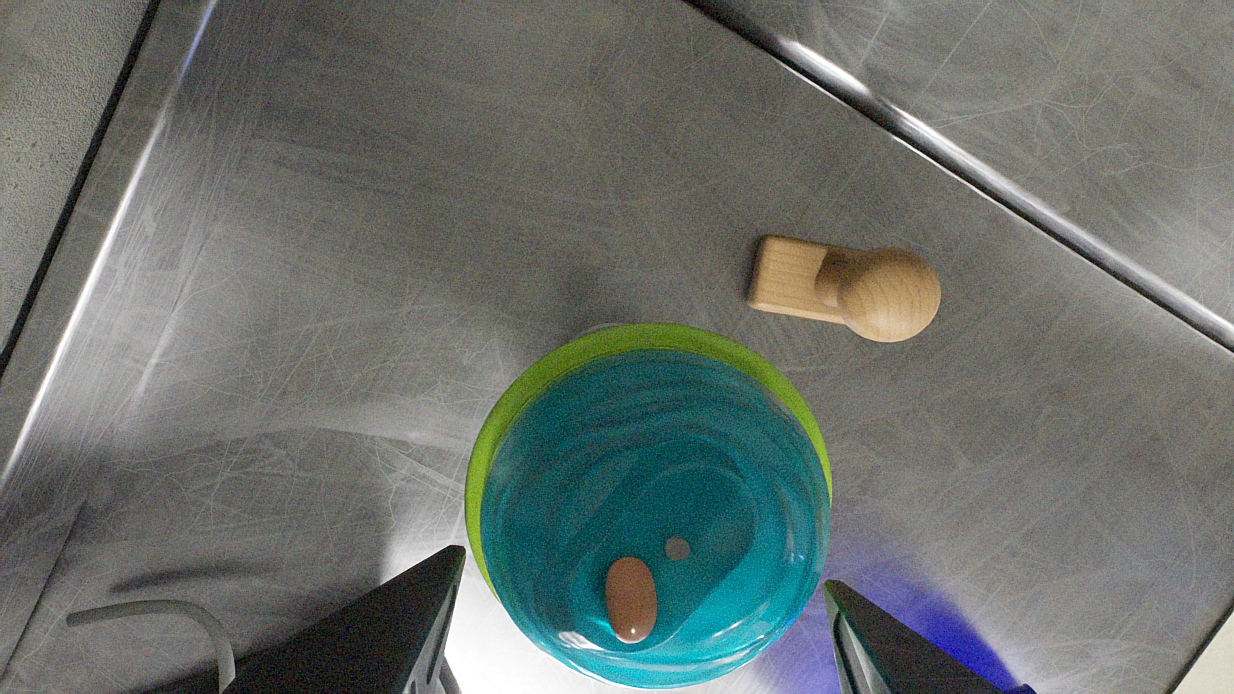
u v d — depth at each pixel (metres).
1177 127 0.271
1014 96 0.266
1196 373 0.303
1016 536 0.316
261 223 0.273
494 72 0.265
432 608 0.133
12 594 0.276
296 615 0.309
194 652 0.310
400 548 0.304
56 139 0.198
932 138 0.270
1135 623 0.328
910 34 0.259
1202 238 0.280
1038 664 0.330
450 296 0.282
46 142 0.195
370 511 0.300
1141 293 0.304
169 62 0.205
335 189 0.272
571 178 0.275
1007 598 0.322
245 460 0.293
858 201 0.281
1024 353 0.298
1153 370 0.302
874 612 0.148
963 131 0.267
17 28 0.171
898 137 0.278
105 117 0.212
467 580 0.309
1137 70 0.265
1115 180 0.274
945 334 0.294
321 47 0.261
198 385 0.286
